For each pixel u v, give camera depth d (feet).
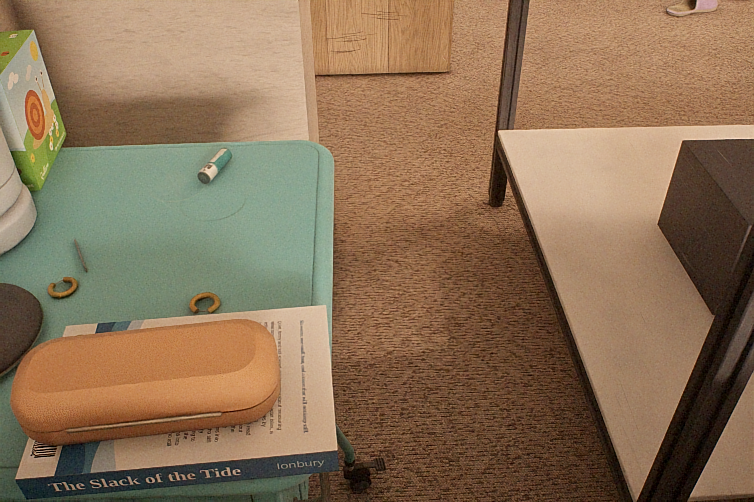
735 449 3.077
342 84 7.896
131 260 1.917
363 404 4.254
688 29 9.233
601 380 3.411
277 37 3.627
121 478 1.317
